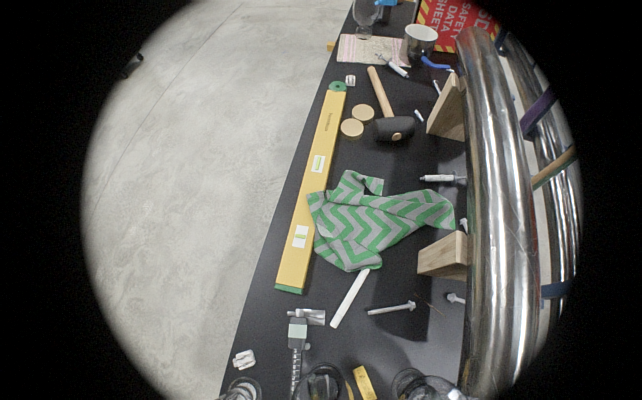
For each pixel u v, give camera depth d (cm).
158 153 156.0
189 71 192.6
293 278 43.4
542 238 128.1
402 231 47.5
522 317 22.2
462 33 47.2
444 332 41.1
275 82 181.3
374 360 39.6
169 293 118.6
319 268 46.2
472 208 32.4
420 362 39.2
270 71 187.2
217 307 116.3
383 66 70.1
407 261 46.5
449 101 48.1
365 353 40.1
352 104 63.4
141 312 114.0
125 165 153.0
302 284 43.0
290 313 42.4
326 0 241.4
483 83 37.8
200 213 137.2
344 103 63.5
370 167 55.3
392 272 45.7
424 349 40.1
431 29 64.0
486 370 21.8
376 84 62.6
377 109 62.6
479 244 29.0
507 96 35.5
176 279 121.7
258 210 137.5
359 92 65.3
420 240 48.2
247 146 156.1
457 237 31.9
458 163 55.6
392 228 48.3
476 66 40.4
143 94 184.0
